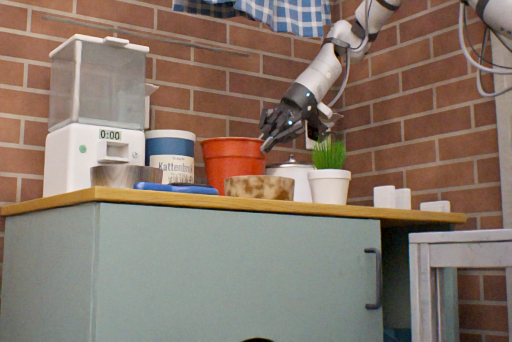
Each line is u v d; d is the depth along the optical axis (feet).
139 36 5.962
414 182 5.854
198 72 6.098
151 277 3.695
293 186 4.514
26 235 4.604
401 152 6.019
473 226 5.292
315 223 4.280
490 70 4.486
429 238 3.819
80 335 3.651
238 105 6.246
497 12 4.394
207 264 3.871
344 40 5.498
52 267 4.118
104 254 3.589
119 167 4.240
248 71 6.360
